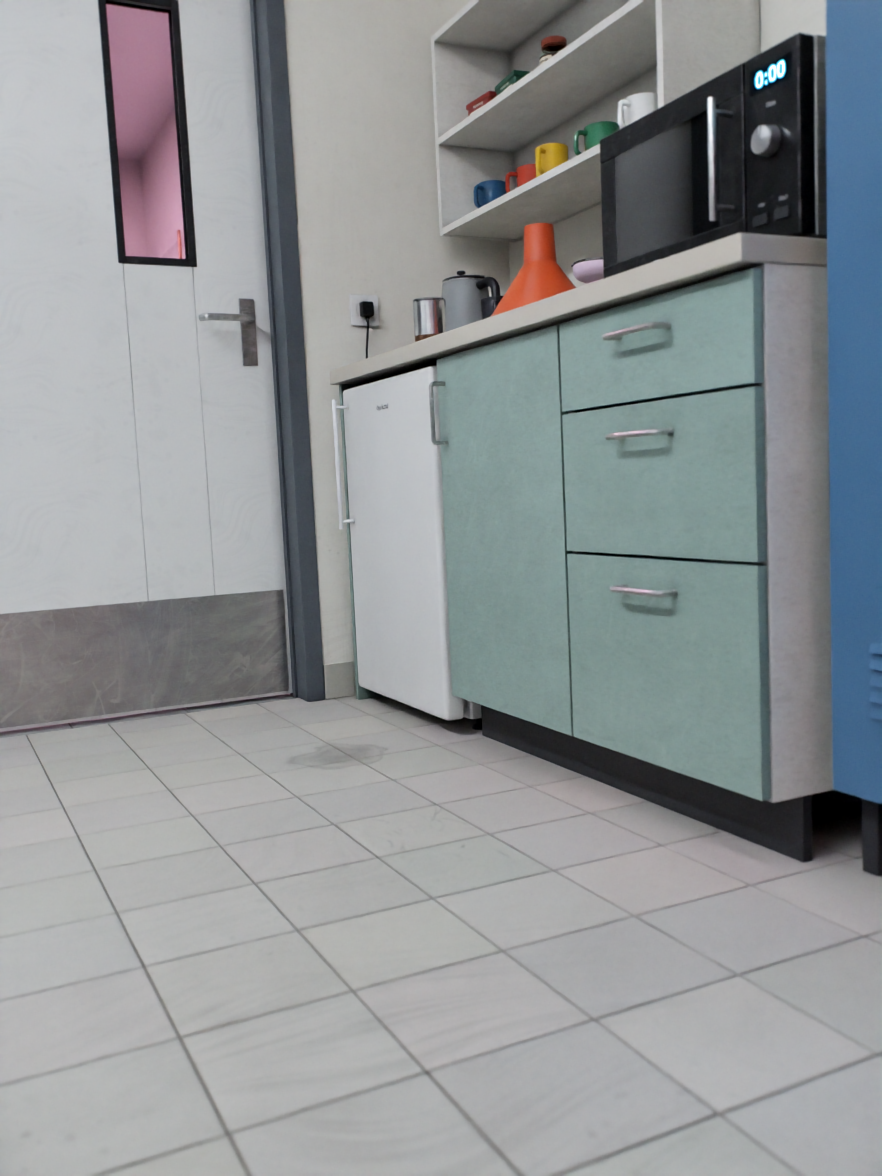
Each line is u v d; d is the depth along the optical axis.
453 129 2.875
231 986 1.273
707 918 1.403
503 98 2.634
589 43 2.324
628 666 1.809
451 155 2.979
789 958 1.280
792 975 1.235
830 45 1.418
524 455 2.055
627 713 1.823
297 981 1.277
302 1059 1.102
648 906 1.451
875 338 1.391
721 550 1.575
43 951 1.398
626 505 1.775
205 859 1.721
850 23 1.387
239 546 2.967
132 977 1.310
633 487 1.754
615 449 1.790
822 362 1.535
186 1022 1.191
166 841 1.820
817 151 1.542
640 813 1.851
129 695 2.860
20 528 2.715
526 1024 1.151
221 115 2.868
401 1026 1.159
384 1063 1.087
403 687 2.661
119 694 2.849
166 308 2.838
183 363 2.867
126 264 2.786
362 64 2.920
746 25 2.178
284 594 3.033
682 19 2.108
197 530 2.913
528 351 2.011
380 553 2.720
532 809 1.902
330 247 2.914
